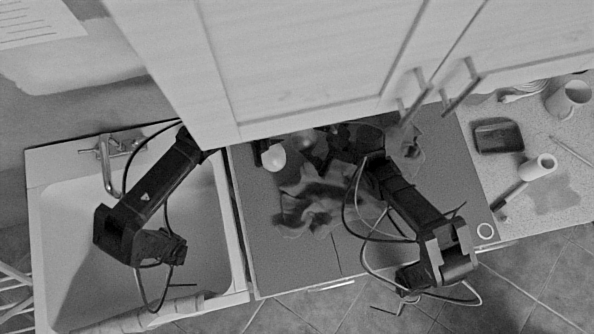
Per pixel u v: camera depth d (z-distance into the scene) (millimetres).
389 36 488
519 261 2036
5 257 2000
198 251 1490
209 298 1170
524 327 1957
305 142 1043
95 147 1234
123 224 716
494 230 1157
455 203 1175
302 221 1109
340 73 551
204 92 500
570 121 1259
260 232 1144
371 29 465
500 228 1170
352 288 1989
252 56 462
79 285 1316
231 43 429
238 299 1146
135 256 745
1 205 1718
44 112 1093
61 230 1286
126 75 1013
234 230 1196
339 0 402
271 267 1120
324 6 405
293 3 390
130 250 718
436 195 1180
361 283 1996
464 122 1253
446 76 624
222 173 1239
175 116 1288
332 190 1134
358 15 433
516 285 2006
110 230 747
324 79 557
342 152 995
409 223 812
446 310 1970
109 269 1465
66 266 1269
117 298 1442
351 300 1974
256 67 487
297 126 683
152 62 416
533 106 1270
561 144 1232
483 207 1173
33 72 922
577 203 1193
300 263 1124
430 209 782
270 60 479
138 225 701
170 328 1929
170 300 1141
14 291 1960
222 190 1226
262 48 451
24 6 737
